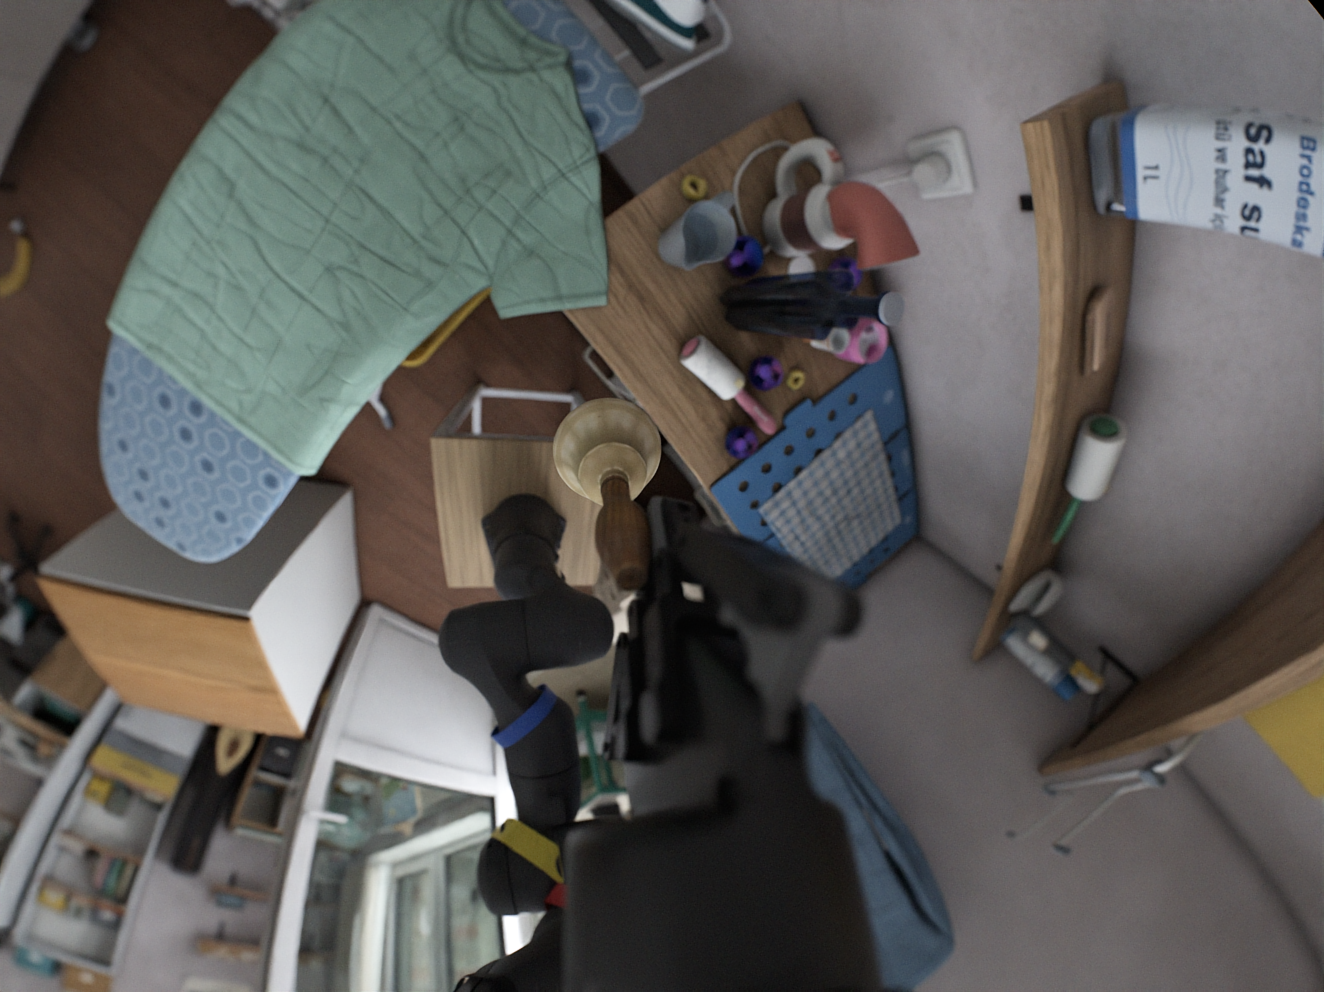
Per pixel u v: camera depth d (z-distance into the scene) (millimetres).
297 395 388
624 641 153
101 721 984
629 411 238
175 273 233
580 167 324
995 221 247
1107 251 131
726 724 69
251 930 1135
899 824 531
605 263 411
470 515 717
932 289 409
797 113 311
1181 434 177
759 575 68
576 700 2519
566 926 59
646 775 101
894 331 551
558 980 172
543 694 461
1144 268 131
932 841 562
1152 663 321
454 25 178
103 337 567
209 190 197
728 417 598
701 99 415
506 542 609
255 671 740
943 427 608
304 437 418
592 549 848
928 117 207
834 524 819
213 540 455
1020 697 597
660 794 89
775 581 63
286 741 1986
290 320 332
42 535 708
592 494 222
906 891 444
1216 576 178
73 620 457
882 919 436
